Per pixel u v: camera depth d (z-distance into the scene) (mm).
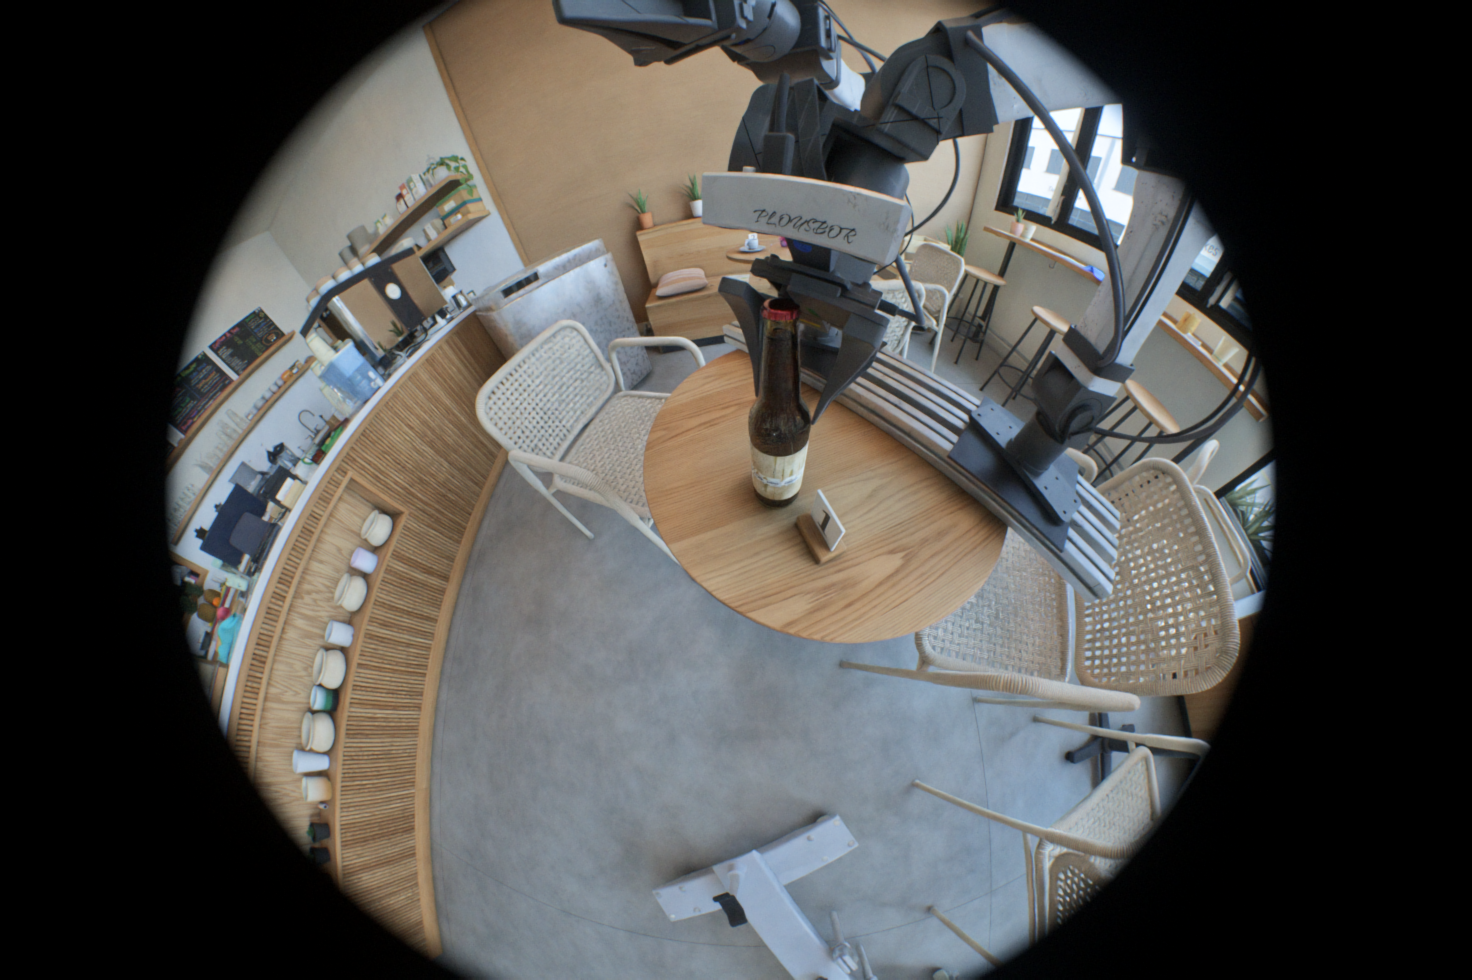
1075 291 785
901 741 601
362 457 682
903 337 818
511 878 350
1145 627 164
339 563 601
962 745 531
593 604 1030
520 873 373
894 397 365
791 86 126
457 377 1227
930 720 614
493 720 756
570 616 1009
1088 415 147
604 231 1598
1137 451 634
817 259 118
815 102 72
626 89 777
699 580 301
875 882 329
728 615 948
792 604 272
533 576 1133
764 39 60
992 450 281
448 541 1123
